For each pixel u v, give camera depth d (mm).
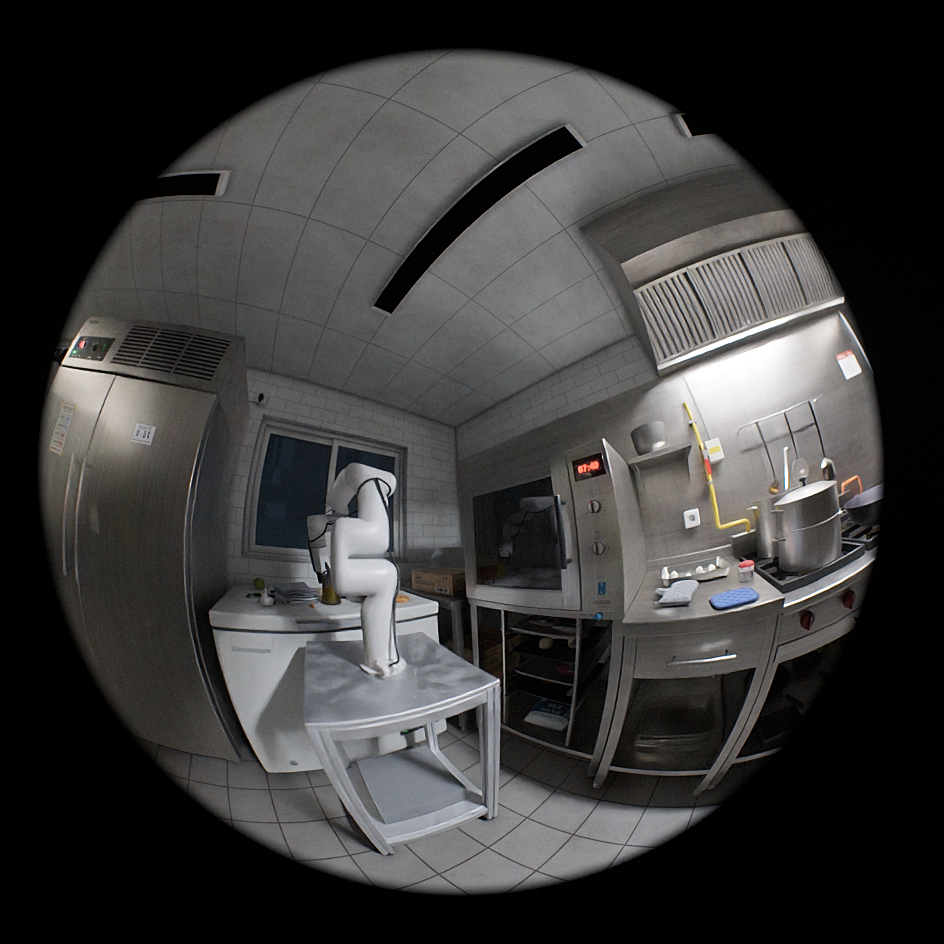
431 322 1176
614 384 1262
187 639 285
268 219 374
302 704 472
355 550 543
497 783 283
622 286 670
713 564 604
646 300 803
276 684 451
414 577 1329
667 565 872
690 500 849
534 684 838
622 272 520
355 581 495
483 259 805
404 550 1797
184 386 457
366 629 487
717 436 750
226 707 301
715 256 371
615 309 995
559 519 713
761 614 173
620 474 770
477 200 499
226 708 296
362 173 339
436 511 2039
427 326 1202
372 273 823
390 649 484
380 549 581
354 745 492
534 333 1264
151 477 335
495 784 279
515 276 891
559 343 1331
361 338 1223
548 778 368
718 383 731
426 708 321
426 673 468
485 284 945
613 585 580
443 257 790
